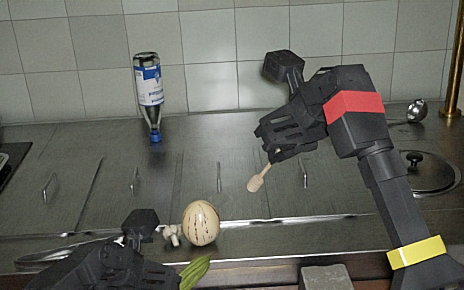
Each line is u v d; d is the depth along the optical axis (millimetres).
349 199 1137
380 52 1542
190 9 1464
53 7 1446
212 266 996
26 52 1497
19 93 1550
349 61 1550
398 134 1414
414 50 1544
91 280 732
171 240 1051
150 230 862
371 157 646
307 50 1530
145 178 1252
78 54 1506
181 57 1523
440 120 1479
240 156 1328
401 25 1509
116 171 1288
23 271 987
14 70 1519
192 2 1456
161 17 1470
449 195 1148
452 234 1029
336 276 950
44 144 1454
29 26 1466
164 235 1025
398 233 622
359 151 651
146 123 1547
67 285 700
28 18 1456
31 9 1445
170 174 1264
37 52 1499
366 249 1000
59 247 1046
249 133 1459
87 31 1479
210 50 1518
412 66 1565
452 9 1495
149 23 1476
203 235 991
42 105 1570
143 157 1345
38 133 1518
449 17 1505
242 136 1444
